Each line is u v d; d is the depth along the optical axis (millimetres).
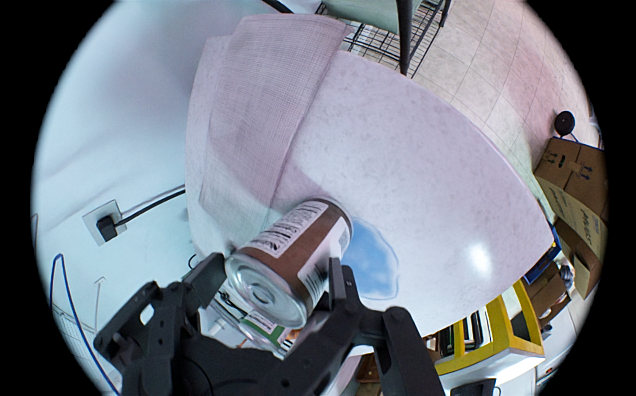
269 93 134
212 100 180
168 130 284
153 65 147
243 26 108
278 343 171
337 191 156
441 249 131
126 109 152
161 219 395
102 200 174
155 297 53
